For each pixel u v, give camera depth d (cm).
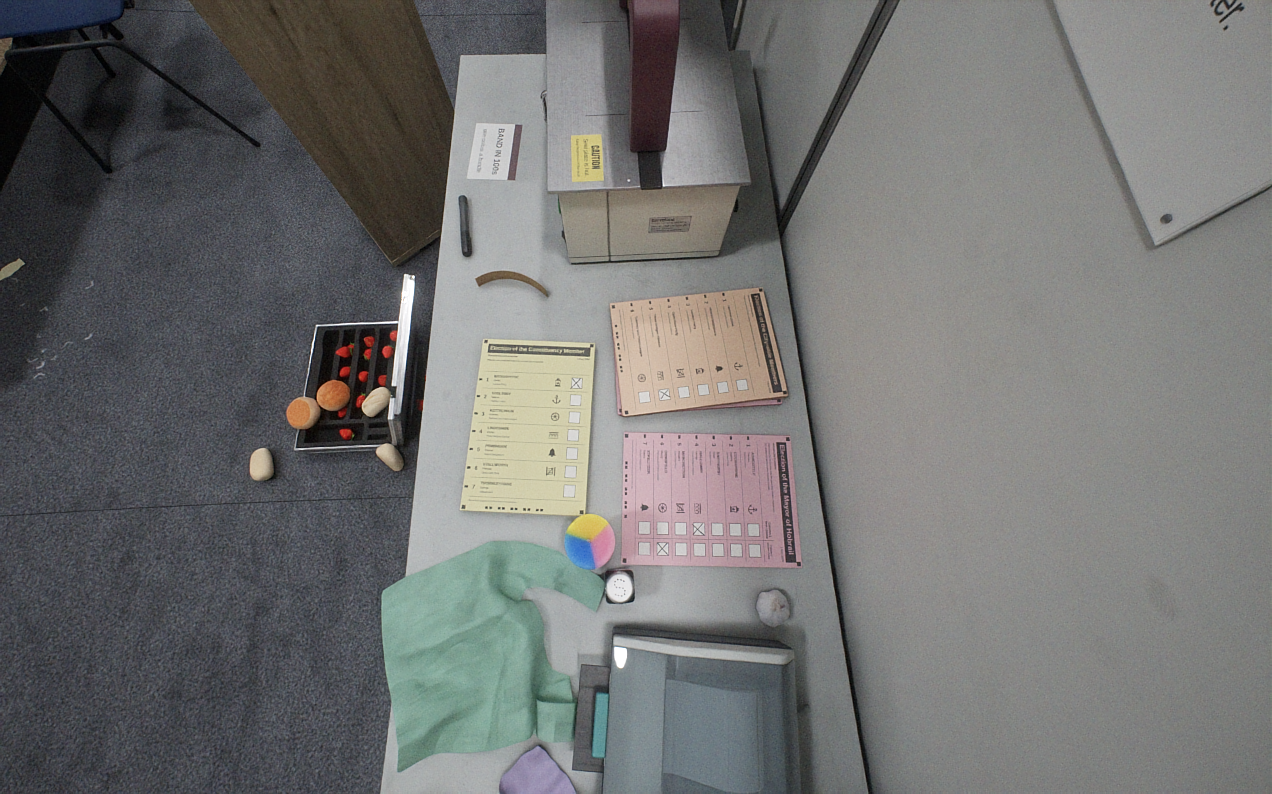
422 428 90.0
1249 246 30.6
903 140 63.5
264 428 161.1
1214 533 32.6
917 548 62.8
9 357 168.6
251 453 158.4
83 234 184.4
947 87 55.3
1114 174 37.8
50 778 131.7
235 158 196.6
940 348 57.3
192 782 130.9
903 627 66.5
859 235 75.4
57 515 152.2
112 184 191.8
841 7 79.4
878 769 74.5
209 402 163.8
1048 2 43.2
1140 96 35.4
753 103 115.9
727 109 84.9
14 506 153.1
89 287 177.4
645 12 62.2
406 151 148.0
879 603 72.3
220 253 182.4
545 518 85.0
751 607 80.6
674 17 62.6
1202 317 32.8
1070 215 41.1
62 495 154.1
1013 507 47.6
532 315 97.6
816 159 89.4
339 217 187.9
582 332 96.4
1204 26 32.1
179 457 157.9
